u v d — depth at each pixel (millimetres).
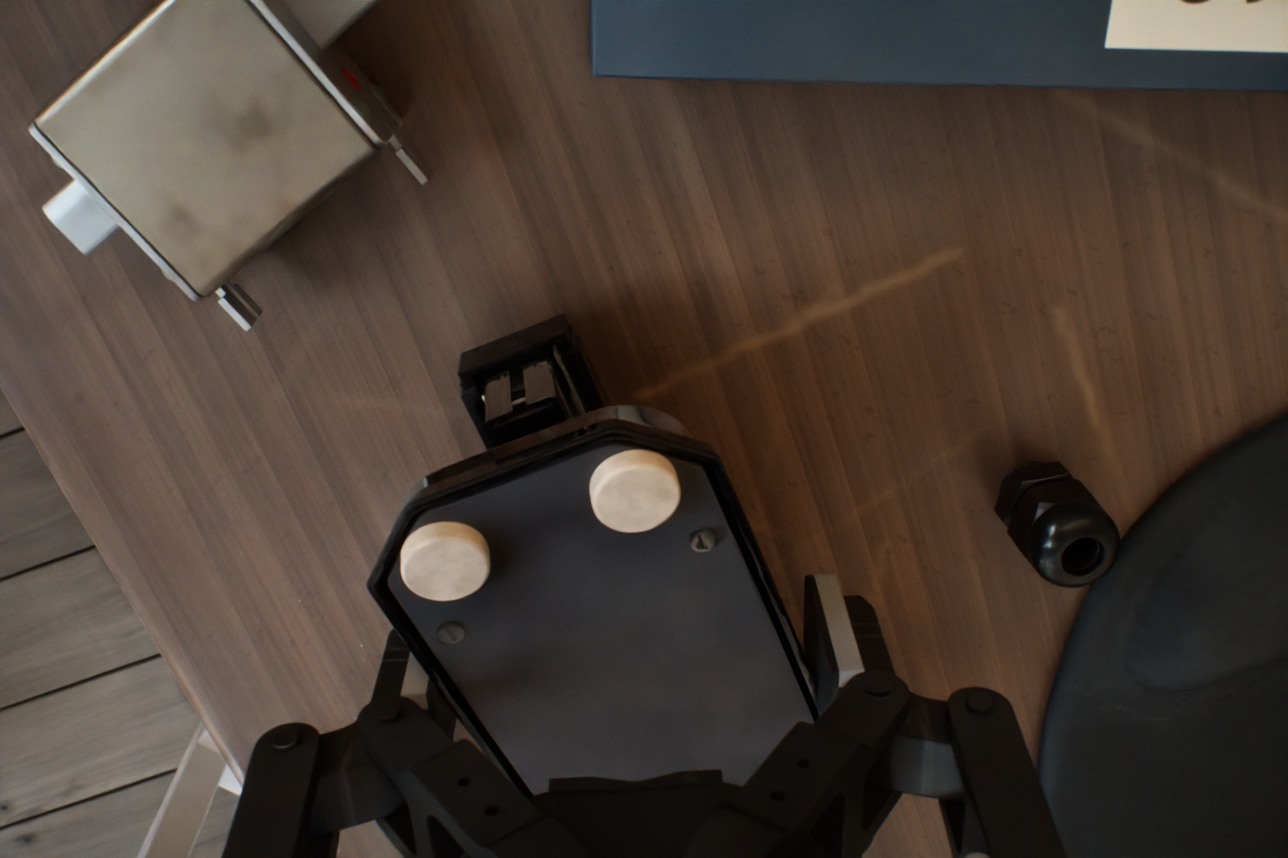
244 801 218
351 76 246
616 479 216
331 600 306
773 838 195
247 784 222
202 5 224
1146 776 334
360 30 255
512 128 264
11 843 1427
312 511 297
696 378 289
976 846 210
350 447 291
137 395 283
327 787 232
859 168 272
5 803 1406
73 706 1361
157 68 228
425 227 272
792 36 237
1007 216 278
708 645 253
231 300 257
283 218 240
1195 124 272
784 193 273
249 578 303
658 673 256
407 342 282
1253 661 306
